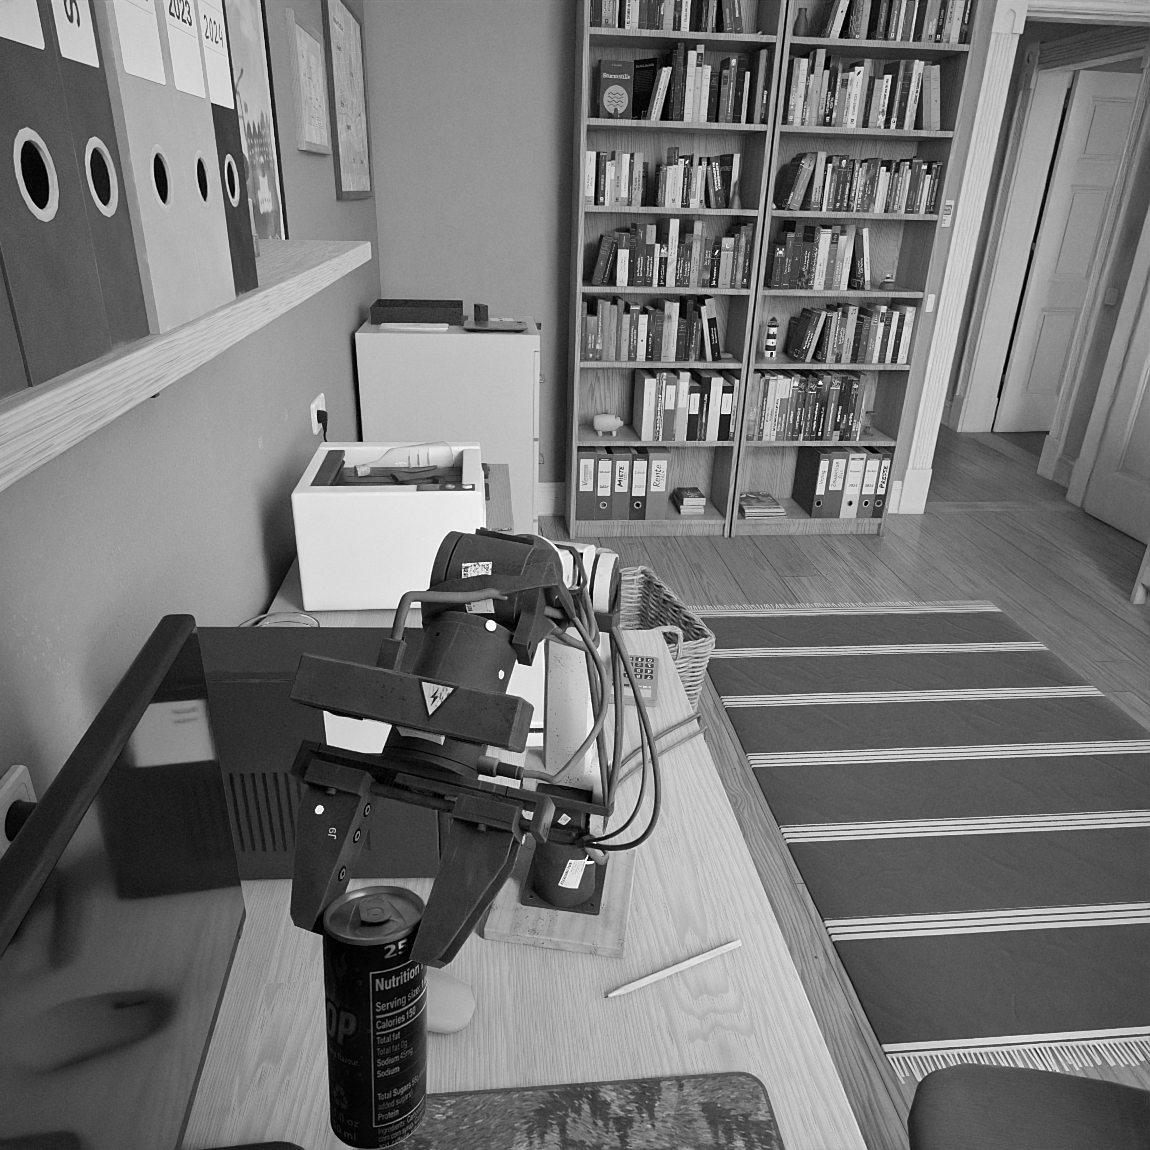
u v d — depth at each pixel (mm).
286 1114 760
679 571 3707
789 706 2737
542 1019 854
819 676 2911
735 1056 822
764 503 4148
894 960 1834
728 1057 821
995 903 1990
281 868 1000
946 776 2425
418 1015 449
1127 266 4470
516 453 3085
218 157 570
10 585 834
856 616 3336
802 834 2189
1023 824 2246
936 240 3611
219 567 1478
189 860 649
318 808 475
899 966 1820
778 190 3757
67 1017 448
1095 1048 1663
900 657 3047
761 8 3426
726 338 3994
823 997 1753
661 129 3469
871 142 3713
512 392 2994
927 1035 1671
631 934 954
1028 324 5763
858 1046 1654
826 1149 744
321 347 2419
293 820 972
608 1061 814
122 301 418
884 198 3562
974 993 1764
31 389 329
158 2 457
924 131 3437
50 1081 428
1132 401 4196
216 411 1474
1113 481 4331
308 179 2273
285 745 930
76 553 968
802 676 2909
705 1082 795
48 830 452
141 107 432
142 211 431
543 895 968
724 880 1033
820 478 4018
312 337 2296
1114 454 4321
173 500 1267
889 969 1812
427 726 430
